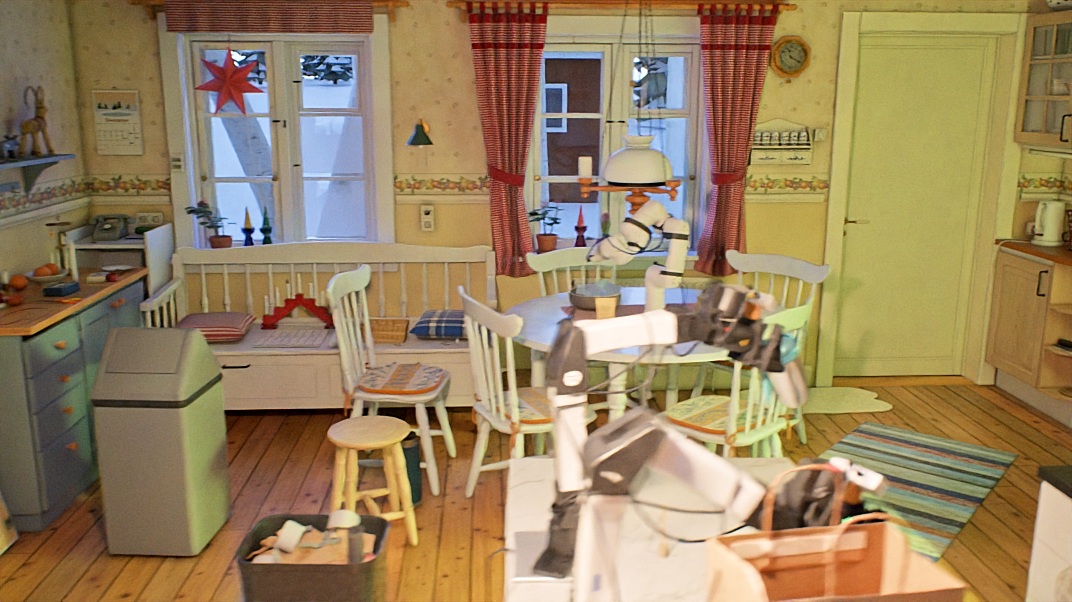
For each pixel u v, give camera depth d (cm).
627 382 539.9
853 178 538.8
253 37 492.8
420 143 478.6
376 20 487.6
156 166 499.9
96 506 387.0
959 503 391.0
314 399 462.4
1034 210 532.4
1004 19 505.5
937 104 532.0
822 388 542.4
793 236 528.0
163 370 333.4
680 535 191.7
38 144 415.5
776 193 521.9
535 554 181.5
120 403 329.9
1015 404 518.5
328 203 527.0
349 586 242.8
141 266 510.5
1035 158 525.7
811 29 503.0
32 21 441.4
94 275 424.9
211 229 514.9
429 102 500.4
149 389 329.9
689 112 515.5
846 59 505.5
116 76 488.6
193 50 493.7
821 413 502.4
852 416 498.3
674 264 356.2
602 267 524.2
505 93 489.2
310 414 498.8
